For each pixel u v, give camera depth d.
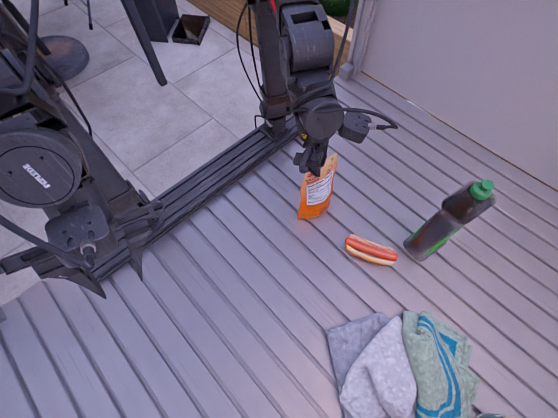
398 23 0.852
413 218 0.779
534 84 0.710
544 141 0.767
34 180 0.246
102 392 0.600
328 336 0.624
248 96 2.010
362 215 0.785
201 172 0.810
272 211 0.789
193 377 0.611
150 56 1.861
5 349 0.644
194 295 0.688
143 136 1.848
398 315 0.667
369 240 0.751
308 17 0.427
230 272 0.713
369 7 0.845
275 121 0.812
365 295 0.688
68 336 0.648
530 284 0.699
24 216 1.591
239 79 2.089
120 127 1.883
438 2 0.749
